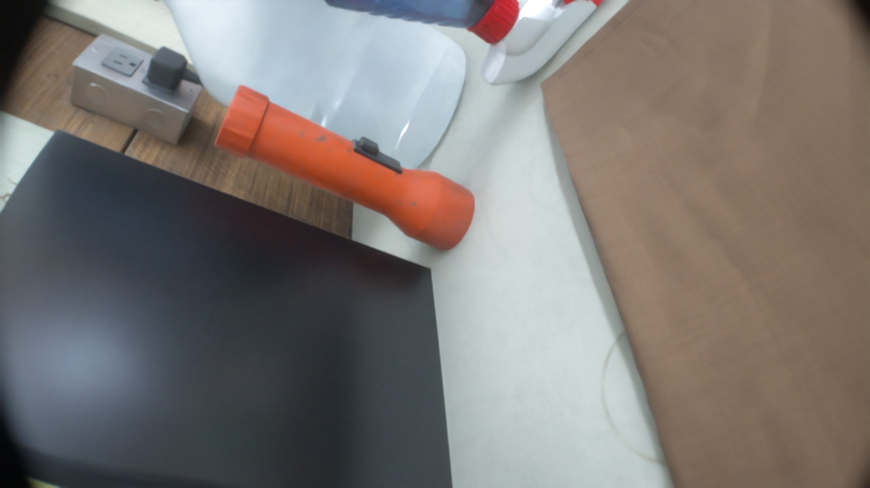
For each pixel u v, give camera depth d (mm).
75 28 384
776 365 113
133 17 424
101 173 186
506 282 235
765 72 140
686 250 146
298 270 231
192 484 145
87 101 342
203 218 211
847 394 94
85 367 141
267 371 188
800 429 102
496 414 209
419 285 288
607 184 177
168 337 168
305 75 424
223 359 179
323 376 205
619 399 159
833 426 95
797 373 107
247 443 166
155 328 167
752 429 112
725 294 131
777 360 113
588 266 192
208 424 160
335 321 228
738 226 134
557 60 263
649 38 192
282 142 221
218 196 224
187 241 198
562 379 184
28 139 277
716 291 134
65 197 168
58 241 157
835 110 114
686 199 153
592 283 188
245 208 232
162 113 366
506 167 271
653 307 147
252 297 204
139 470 136
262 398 180
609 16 235
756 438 110
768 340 116
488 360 226
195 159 402
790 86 131
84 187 176
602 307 179
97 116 353
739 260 131
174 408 155
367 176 248
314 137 230
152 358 160
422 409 231
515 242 240
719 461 116
